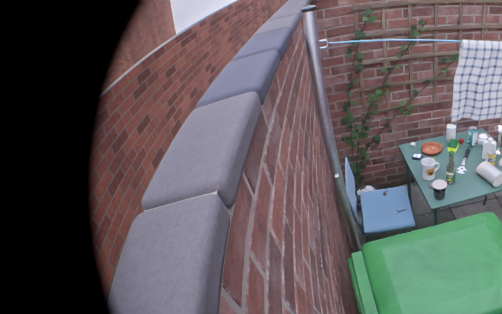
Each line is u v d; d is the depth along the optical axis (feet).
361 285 3.844
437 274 3.931
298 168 3.077
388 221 7.031
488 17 7.517
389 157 9.395
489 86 3.877
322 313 2.618
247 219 1.389
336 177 3.886
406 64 7.725
